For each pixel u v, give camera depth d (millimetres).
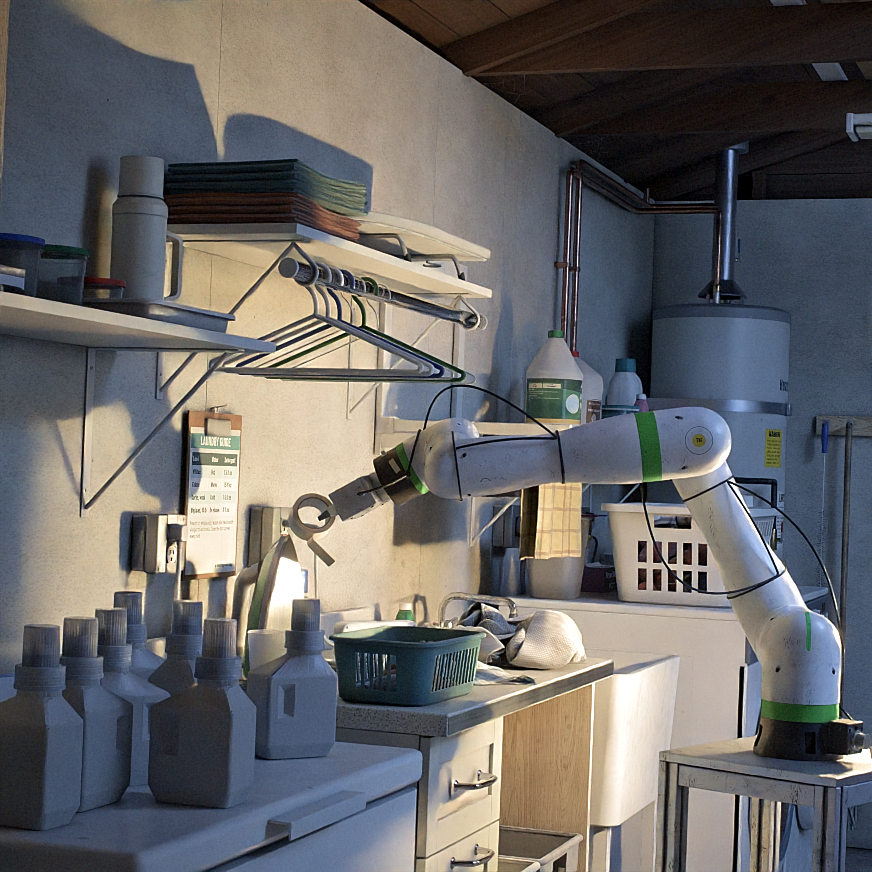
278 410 3817
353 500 3363
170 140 3342
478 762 3295
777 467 6376
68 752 2226
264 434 3757
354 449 4214
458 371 3427
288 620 3390
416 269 3702
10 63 2848
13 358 2880
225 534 3568
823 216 6753
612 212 6362
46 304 2407
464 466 3224
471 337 4975
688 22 4682
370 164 4255
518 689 3408
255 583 3417
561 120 5663
